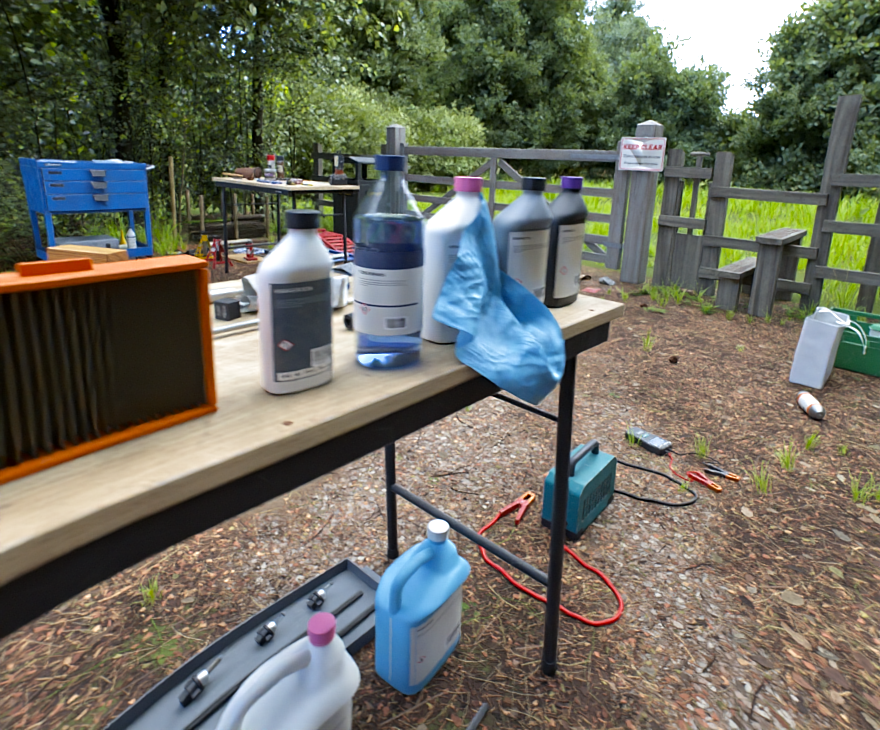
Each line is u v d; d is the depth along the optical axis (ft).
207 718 3.503
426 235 2.357
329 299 1.910
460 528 4.141
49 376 1.412
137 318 1.517
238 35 23.100
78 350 1.471
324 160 36.746
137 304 1.554
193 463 1.440
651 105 68.060
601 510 5.567
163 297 1.564
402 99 50.832
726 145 67.223
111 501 1.276
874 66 52.086
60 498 1.287
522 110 66.425
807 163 55.246
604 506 5.619
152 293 1.546
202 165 24.849
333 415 1.739
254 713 2.862
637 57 68.093
